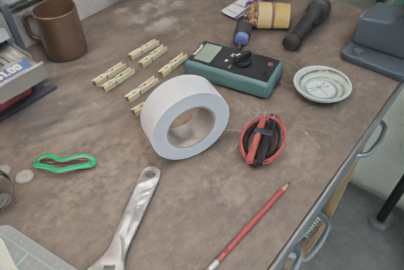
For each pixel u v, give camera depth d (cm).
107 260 42.2
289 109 61.1
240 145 53.6
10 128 59.7
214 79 64.9
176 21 82.1
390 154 135.3
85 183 51.6
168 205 48.7
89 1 83.7
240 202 48.8
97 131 58.7
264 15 75.6
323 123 58.6
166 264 43.1
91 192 50.5
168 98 46.5
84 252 44.4
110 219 47.5
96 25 81.9
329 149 54.8
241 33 72.9
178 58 70.5
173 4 87.7
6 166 53.9
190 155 54.2
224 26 80.1
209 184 50.9
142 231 46.2
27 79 49.7
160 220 47.2
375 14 67.8
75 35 69.6
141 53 72.8
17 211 48.7
